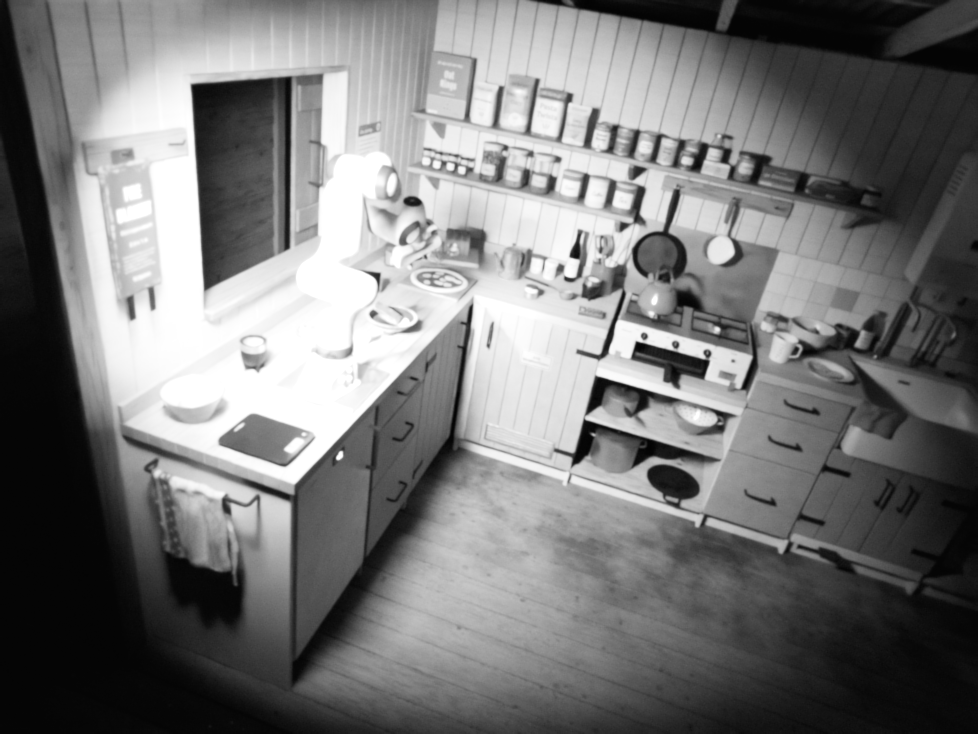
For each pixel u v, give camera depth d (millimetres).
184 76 1694
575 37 2957
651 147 2885
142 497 1956
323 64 2295
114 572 1975
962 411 2918
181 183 1794
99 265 1604
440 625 2480
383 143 2925
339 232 1881
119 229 1555
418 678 2274
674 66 2888
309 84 2422
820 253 3034
